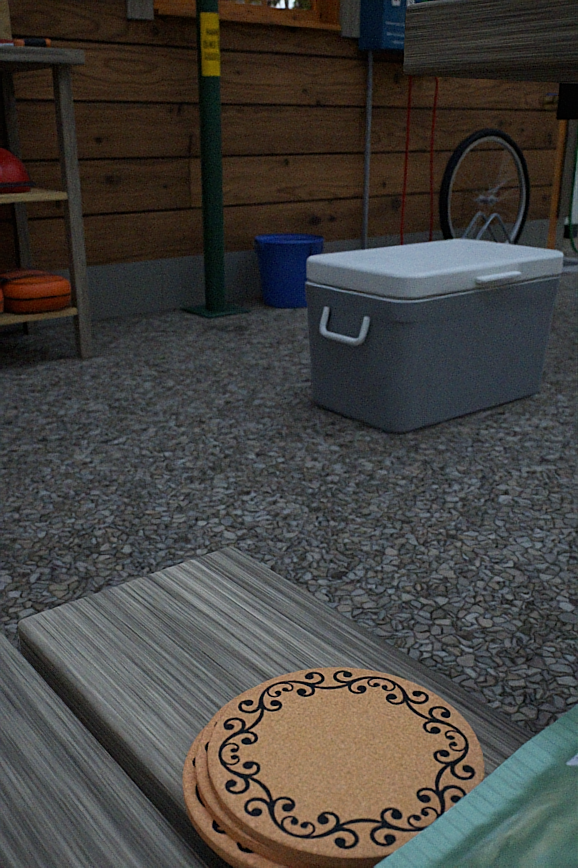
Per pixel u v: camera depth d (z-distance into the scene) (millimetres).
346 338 1992
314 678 351
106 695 381
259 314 3299
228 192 3401
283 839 272
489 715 368
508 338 2137
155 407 2203
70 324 3130
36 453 1892
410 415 1993
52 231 2993
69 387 2372
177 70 3123
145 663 403
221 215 3202
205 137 3092
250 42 3280
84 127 2964
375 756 308
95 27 2894
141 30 2997
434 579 1365
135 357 2682
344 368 2072
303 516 1586
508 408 2196
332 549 1462
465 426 2064
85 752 346
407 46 497
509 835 242
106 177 3064
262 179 3486
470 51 465
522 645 1191
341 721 326
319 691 343
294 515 1590
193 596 461
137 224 3190
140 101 3066
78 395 2301
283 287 3371
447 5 470
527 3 432
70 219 2513
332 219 3776
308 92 3512
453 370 2039
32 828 308
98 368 2559
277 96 3423
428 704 336
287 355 2706
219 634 427
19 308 2486
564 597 1313
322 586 1344
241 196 3445
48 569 1396
